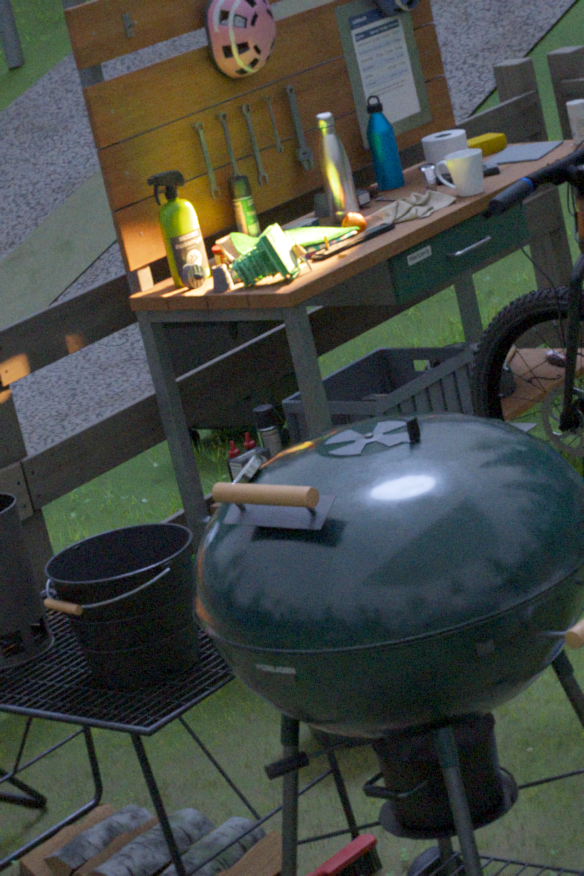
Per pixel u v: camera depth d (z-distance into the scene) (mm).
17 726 4920
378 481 2908
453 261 5219
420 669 2844
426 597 2812
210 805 4318
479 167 5299
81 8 4905
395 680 2854
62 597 3727
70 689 3820
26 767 4263
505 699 2977
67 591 3701
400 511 2859
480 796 3121
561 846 3836
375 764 4327
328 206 5343
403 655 2830
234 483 2917
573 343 4094
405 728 2948
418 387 5279
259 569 2898
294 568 2864
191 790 4404
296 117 5419
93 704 3712
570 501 2957
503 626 2851
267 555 2899
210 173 5192
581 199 4017
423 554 2824
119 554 3897
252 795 4321
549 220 6569
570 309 4069
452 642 2831
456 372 5407
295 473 3000
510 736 4315
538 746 4243
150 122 5079
